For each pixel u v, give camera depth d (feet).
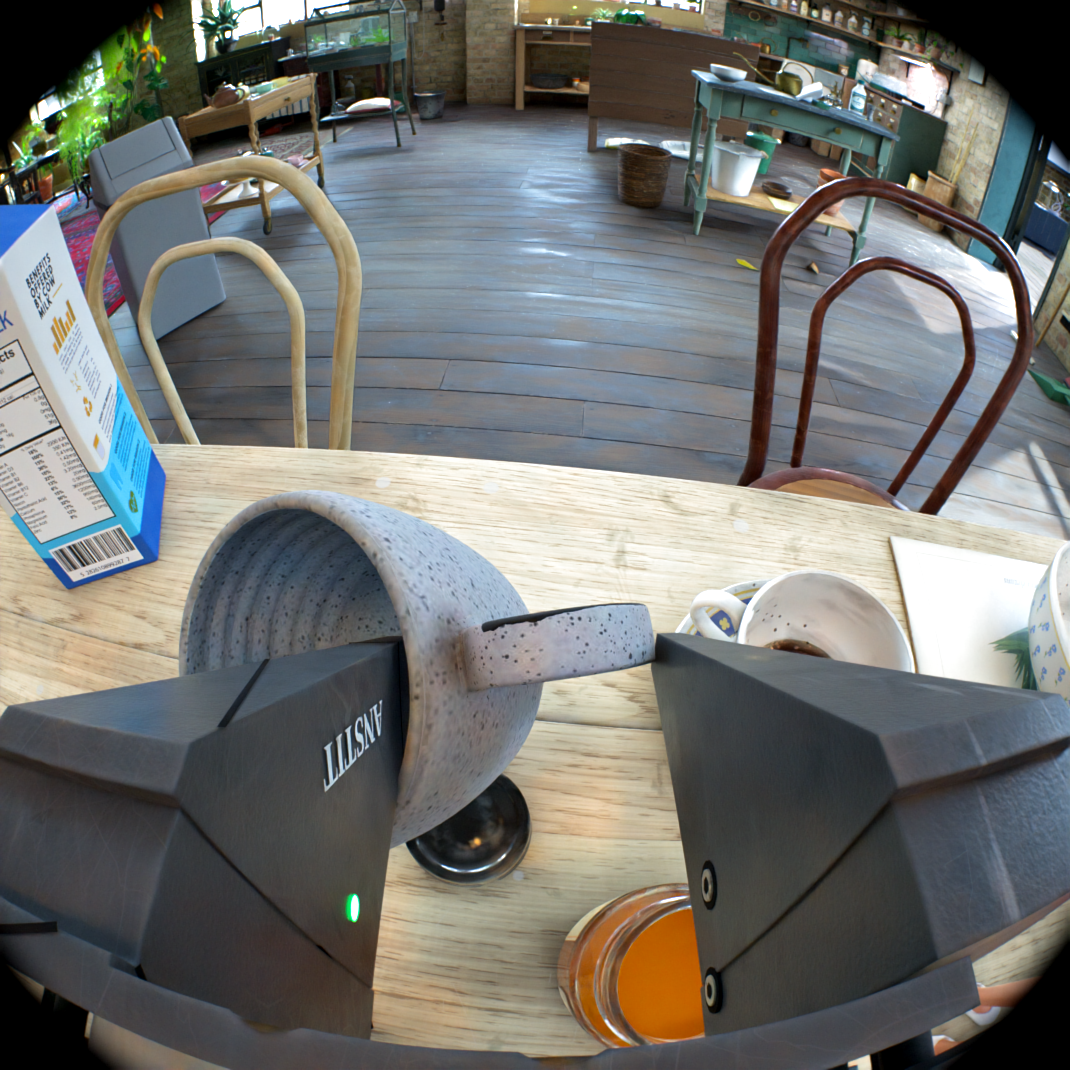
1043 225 11.863
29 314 0.618
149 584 1.064
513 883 0.773
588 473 1.253
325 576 0.592
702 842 0.278
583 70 13.784
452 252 7.154
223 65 12.217
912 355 6.222
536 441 4.923
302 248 7.487
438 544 0.444
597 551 1.132
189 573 1.084
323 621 0.621
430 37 13.031
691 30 11.966
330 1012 0.185
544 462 4.777
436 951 0.705
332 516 0.398
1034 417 5.752
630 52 8.526
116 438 0.968
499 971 0.689
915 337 6.539
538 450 4.859
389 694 0.348
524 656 0.330
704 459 4.846
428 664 0.361
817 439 5.076
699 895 0.271
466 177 9.276
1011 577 1.086
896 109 9.265
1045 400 6.080
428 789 0.365
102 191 4.359
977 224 1.601
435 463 1.265
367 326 6.031
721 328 6.141
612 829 0.824
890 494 2.624
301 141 12.332
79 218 11.095
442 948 0.708
